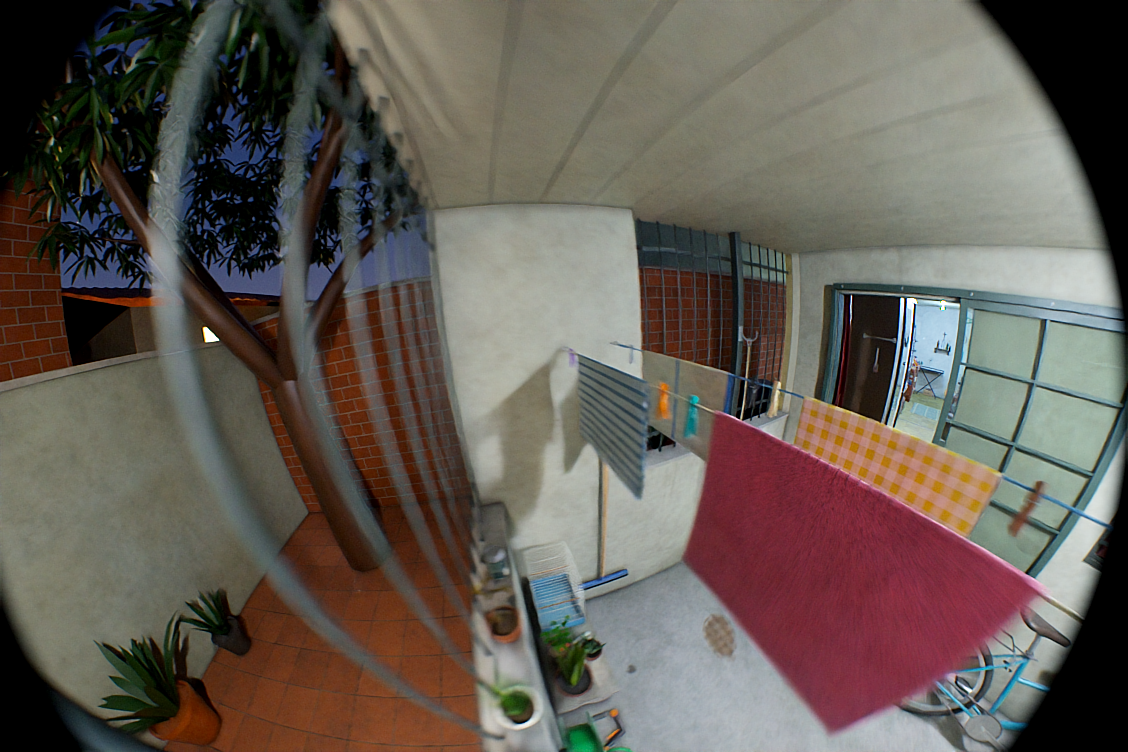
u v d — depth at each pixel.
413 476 2.727
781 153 0.381
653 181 0.692
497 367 1.012
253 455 1.779
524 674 0.448
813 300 1.263
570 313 1.024
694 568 0.384
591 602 1.552
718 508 0.332
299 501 2.363
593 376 0.776
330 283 1.575
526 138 0.468
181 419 0.958
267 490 1.874
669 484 1.424
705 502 0.361
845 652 0.097
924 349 2.930
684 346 3.131
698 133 0.405
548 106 0.359
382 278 0.348
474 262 0.887
